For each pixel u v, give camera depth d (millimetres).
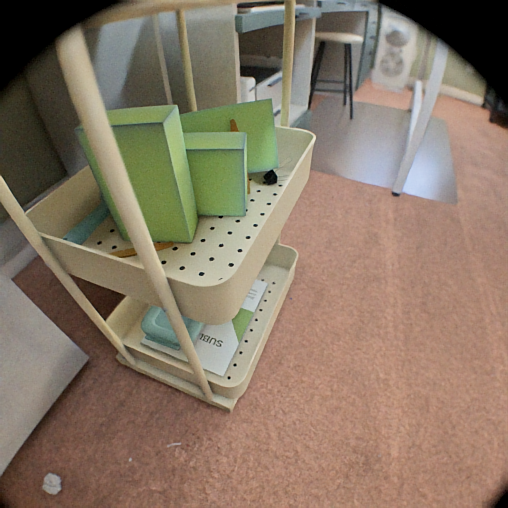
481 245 976
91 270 358
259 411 655
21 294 460
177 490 558
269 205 491
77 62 128
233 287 305
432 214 1090
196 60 570
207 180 420
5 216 866
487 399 639
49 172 957
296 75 985
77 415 655
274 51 949
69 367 619
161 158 328
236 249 426
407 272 903
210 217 476
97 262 333
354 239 1005
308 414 647
